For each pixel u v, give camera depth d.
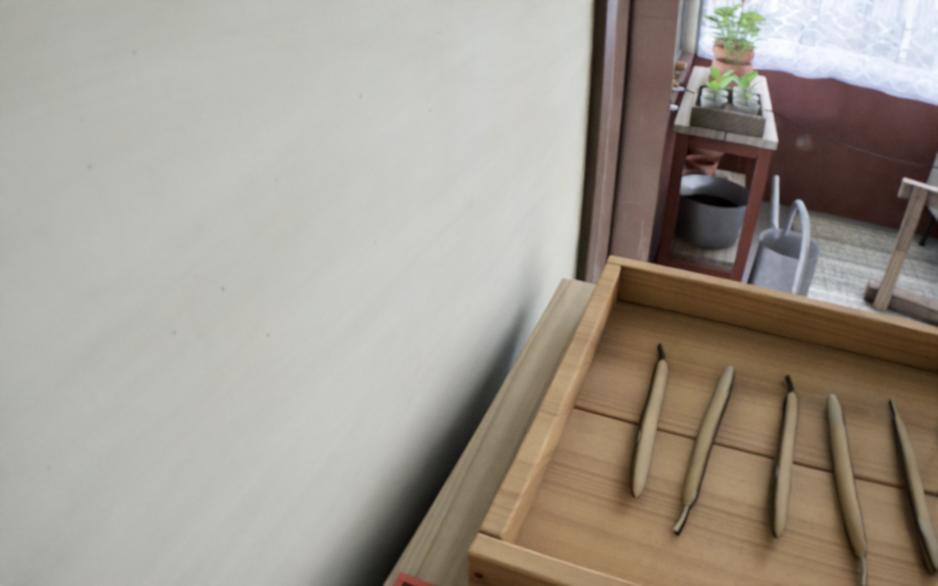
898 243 1.616
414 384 0.302
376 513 0.292
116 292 0.126
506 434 0.346
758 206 1.485
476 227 0.335
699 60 2.275
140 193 0.127
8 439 0.105
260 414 0.188
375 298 0.245
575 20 0.442
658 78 1.288
